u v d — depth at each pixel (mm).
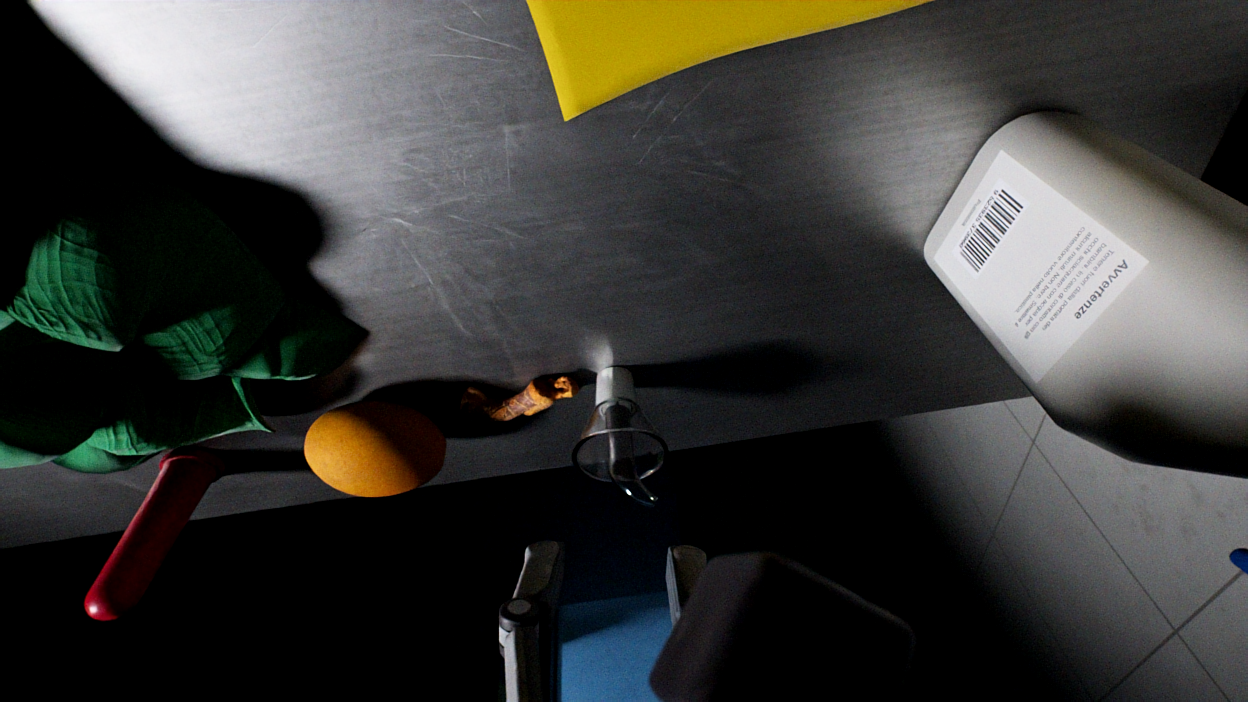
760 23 248
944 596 982
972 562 849
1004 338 263
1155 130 294
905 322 371
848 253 333
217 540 2095
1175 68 274
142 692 2241
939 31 256
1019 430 660
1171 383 196
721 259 330
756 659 75
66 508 446
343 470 346
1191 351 191
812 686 75
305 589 2371
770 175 298
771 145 287
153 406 327
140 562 354
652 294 344
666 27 247
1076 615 621
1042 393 244
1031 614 712
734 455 1430
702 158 289
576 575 2428
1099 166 238
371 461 346
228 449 413
